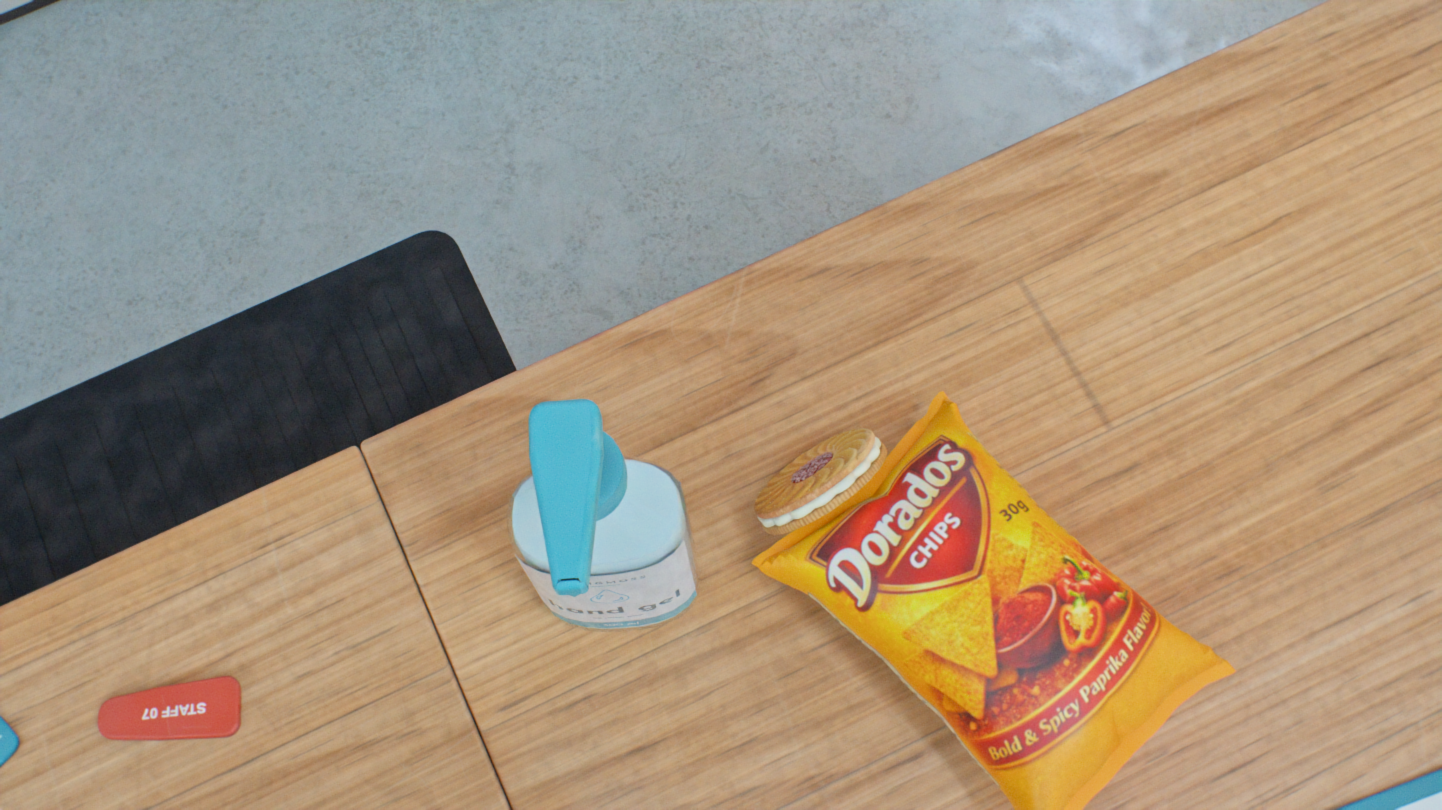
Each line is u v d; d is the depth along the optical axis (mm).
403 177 1832
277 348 1752
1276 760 637
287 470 1700
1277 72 748
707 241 1781
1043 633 596
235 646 678
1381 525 669
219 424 1723
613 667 666
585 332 1750
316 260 1800
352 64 1891
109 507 1696
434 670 670
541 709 661
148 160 1859
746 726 654
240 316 1777
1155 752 641
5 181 1860
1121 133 741
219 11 1928
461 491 697
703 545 682
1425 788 627
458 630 675
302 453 1707
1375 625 654
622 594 609
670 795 646
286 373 1740
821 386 705
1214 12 1849
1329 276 710
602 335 720
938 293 718
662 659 666
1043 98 1822
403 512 695
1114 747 606
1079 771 593
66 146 1872
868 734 650
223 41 1912
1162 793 635
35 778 663
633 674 664
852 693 656
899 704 654
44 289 1807
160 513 1691
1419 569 661
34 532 1691
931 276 721
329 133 1859
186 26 1923
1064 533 624
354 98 1874
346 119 1864
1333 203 723
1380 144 732
